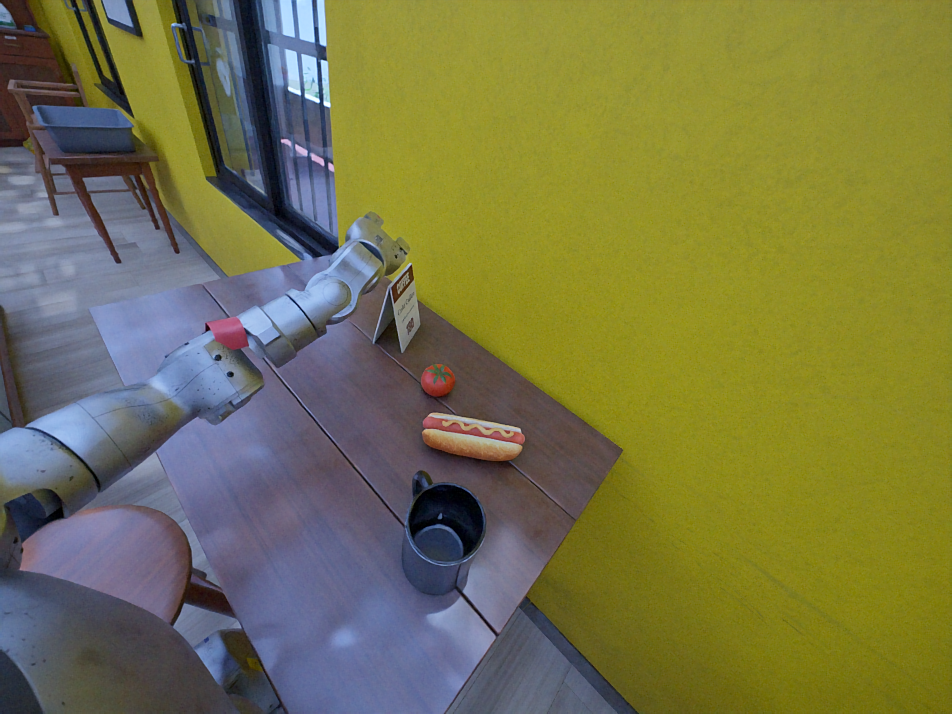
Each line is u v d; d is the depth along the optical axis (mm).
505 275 647
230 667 436
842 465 412
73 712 138
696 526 580
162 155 2016
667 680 786
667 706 824
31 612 161
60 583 187
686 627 683
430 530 418
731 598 588
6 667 137
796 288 379
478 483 484
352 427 513
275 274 775
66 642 158
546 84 470
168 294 657
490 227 627
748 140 359
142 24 1421
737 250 402
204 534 374
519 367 716
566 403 668
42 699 136
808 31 305
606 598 819
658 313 489
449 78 565
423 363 648
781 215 365
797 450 438
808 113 324
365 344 657
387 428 524
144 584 525
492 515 453
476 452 489
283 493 423
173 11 1282
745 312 420
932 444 352
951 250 298
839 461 413
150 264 2154
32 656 145
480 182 604
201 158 1584
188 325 605
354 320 705
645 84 399
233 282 724
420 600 367
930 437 352
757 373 436
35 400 1349
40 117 1690
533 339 662
